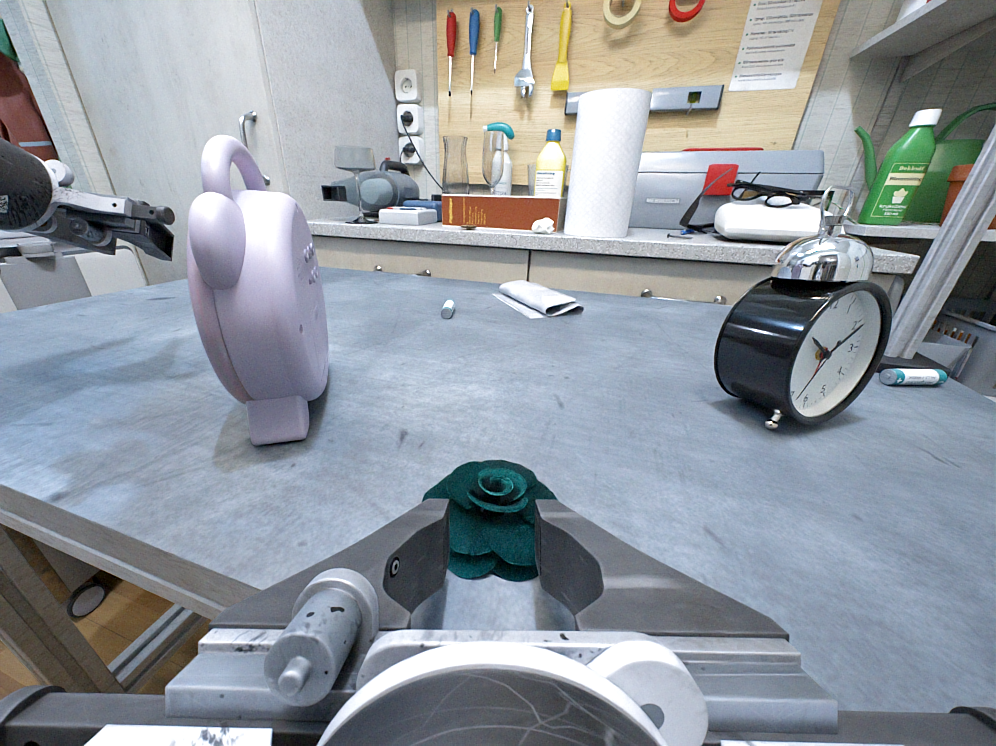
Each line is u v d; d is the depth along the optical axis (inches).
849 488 8.47
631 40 38.69
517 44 41.81
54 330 16.36
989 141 11.98
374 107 44.77
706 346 16.49
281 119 33.00
